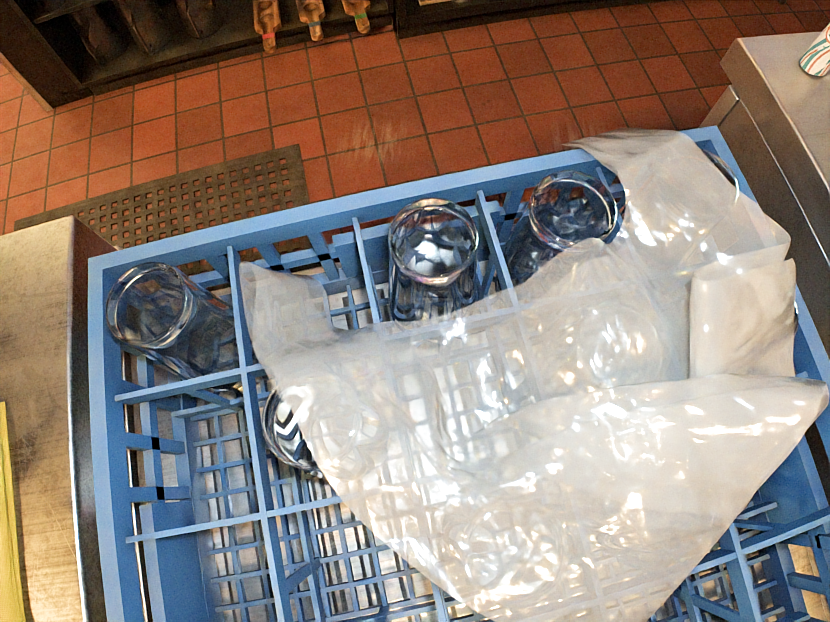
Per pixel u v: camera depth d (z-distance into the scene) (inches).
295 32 61.65
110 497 11.69
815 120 14.77
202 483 17.16
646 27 62.77
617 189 16.77
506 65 60.94
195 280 16.22
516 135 57.37
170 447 15.64
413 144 57.41
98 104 61.86
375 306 13.55
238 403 16.43
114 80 60.92
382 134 58.03
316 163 57.05
